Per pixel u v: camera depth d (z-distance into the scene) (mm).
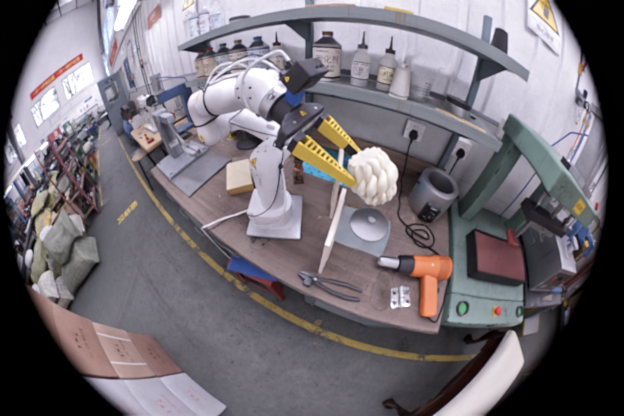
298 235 540
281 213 517
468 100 418
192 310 833
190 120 1182
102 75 4523
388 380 460
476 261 352
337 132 317
